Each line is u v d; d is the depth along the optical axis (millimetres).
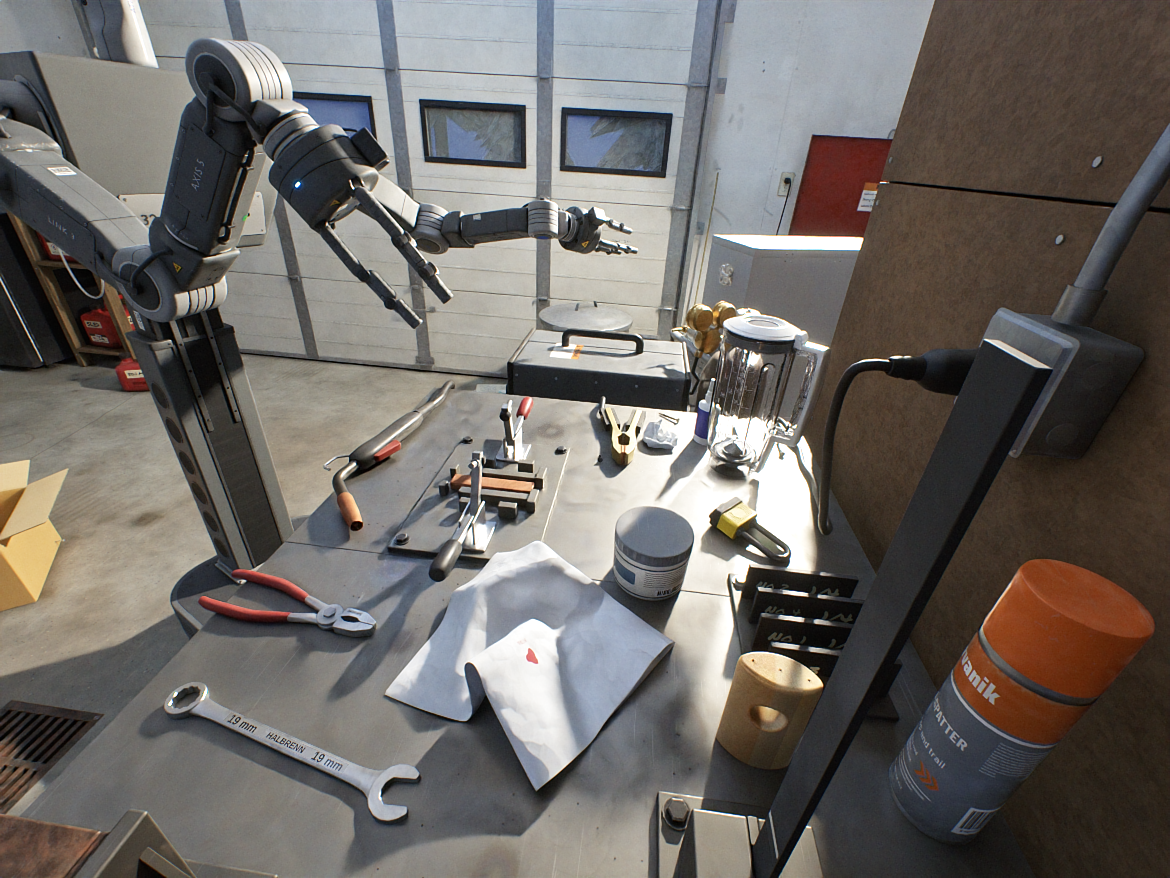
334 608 539
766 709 418
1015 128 539
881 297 801
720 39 2271
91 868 258
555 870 365
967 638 532
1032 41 527
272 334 3286
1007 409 143
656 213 2684
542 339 1397
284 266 3054
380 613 554
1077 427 407
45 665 1380
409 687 475
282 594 570
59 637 1457
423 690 471
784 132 2490
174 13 2489
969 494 155
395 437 843
